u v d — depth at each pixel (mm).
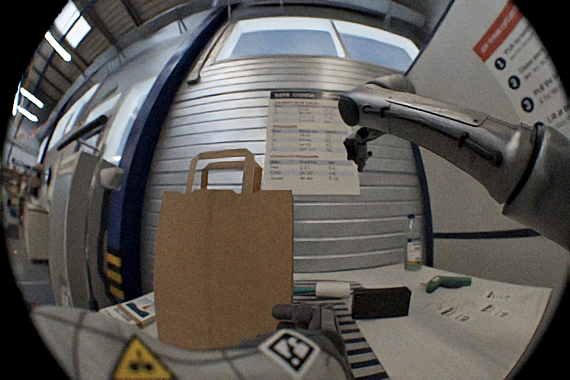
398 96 138
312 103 861
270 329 143
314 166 766
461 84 368
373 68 984
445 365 72
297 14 1272
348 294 365
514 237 190
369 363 136
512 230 203
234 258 171
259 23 1297
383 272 565
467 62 288
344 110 212
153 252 662
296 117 835
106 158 889
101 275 241
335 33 1160
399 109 133
